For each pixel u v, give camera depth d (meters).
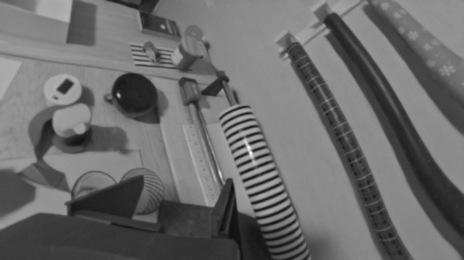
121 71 0.496
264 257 0.451
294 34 0.608
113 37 0.524
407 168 0.369
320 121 0.543
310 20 0.569
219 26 0.859
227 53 0.814
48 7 0.398
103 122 0.389
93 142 0.351
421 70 0.356
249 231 0.474
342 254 0.449
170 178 0.440
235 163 0.516
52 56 0.356
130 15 0.627
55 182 0.252
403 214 0.363
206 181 0.480
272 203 0.438
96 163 0.335
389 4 0.342
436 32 0.337
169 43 0.705
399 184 0.378
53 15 0.398
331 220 0.490
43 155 0.268
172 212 0.390
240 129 0.514
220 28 0.853
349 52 0.422
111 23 0.543
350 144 0.410
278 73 0.646
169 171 0.448
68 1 0.451
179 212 0.395
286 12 0.628
